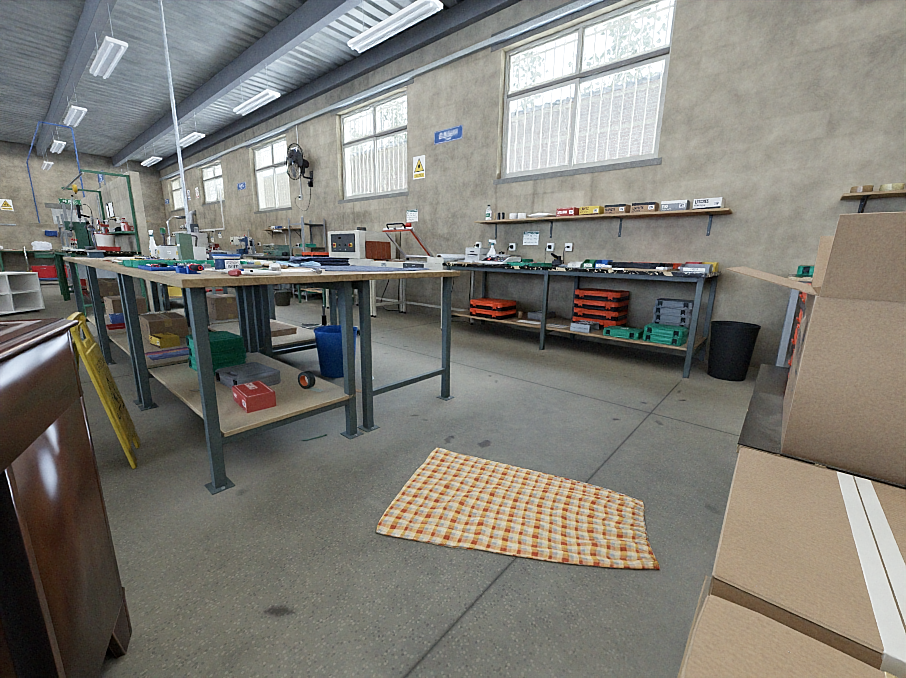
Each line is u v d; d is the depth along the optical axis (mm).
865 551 544
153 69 6333
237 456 1694
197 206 11568
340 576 1077
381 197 6053
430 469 1616
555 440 1900
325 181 6999
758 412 1144
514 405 2334
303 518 1308
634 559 1150
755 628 428
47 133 9072
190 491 1442
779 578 496
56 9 4784
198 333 1328
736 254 3234
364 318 1849
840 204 2794
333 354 2722
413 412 2201
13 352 534
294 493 1443
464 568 1113
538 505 1397
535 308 4563
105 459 1648
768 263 3107
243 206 9447
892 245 715
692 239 3424
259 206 9108
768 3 2881
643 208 3465
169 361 2346
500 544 1204
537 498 1428
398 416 2143
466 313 4497
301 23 4658
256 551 1161
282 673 827
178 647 876
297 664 845
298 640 898
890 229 706
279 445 1797
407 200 5694
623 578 1090
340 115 6576
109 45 4188
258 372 1969
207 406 1386
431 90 5090
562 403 2382
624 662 863
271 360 2412
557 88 4111
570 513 1353
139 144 10146
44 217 11633
